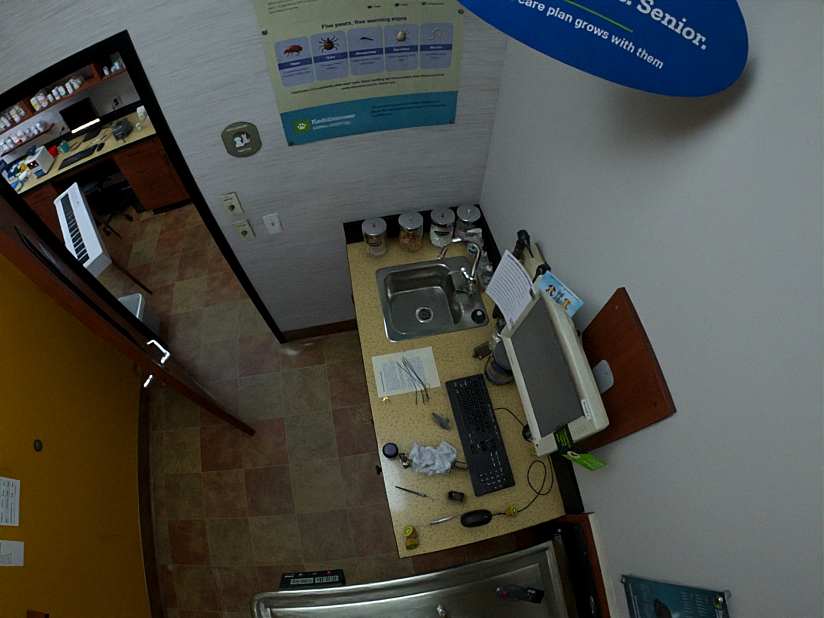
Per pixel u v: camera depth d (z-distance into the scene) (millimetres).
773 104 302
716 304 509
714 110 409
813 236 298
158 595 1602
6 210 789
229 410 2162
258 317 2594
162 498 1952
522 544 1698
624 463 846
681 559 590
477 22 943
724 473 496
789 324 358
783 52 255
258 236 1608
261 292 1975
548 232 1112
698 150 472
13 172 2334
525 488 1244
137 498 1800
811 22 204
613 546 891
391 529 1942
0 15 463
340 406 2297
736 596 412
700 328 557
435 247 1753
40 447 1133
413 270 1704
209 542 1846
